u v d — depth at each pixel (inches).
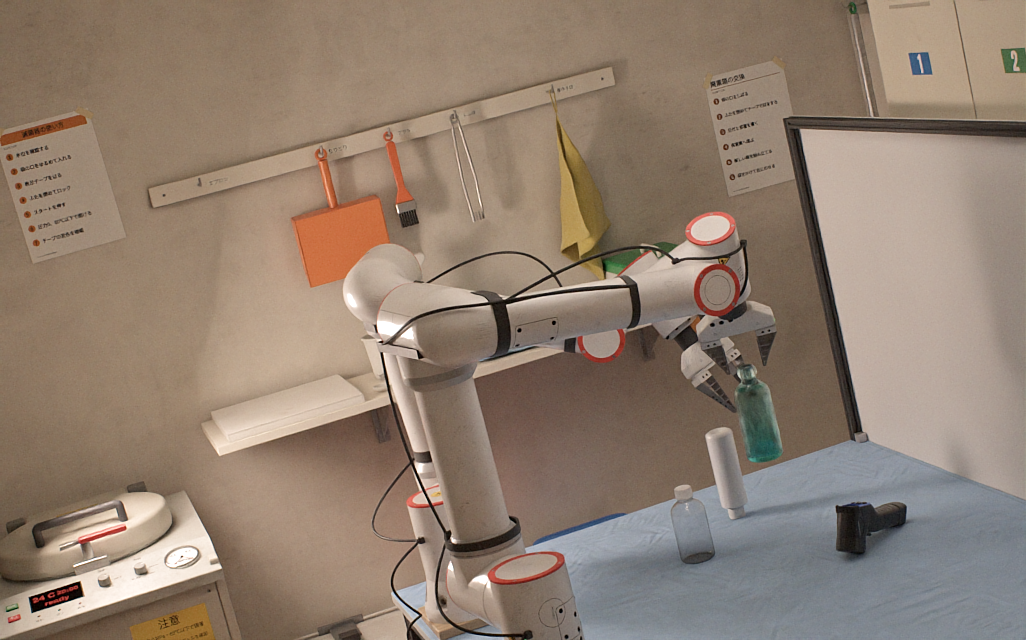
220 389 161.93
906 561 115.37
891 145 124.42
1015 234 112.46
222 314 161.13
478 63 164.85
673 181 171.66
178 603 138.29
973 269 118.64
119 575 139.19
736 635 110.28
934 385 128.58
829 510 128.25
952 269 121.29
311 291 163.14
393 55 162.55
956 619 104.79
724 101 172.06
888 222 128.10
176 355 160.43
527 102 165.93
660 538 131.10
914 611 107.36
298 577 166.15
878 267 131.60
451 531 108.34
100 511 143.61
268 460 163.98
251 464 163.58
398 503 167.97
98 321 158.14
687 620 114.54
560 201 167.32
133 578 138.55
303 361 163.74
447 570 110.59
